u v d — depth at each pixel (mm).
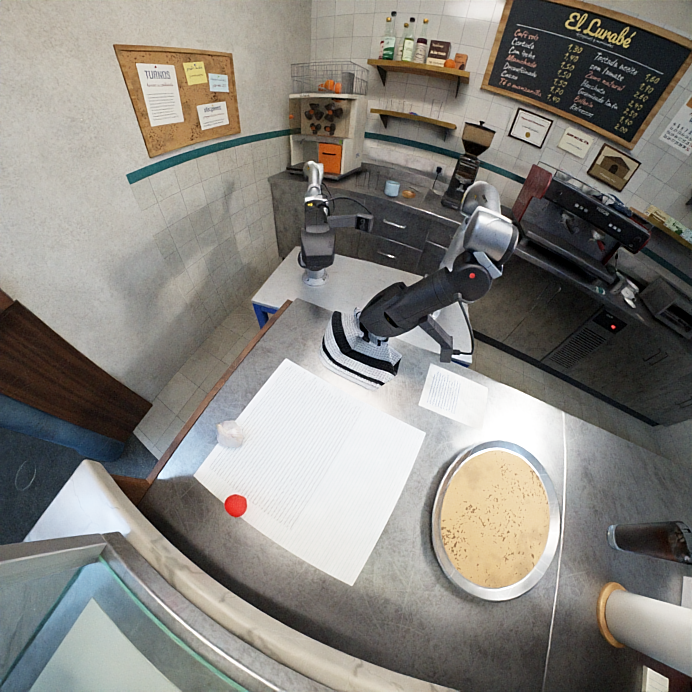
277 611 236
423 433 461
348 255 1756
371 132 1415
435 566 294
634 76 430
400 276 933
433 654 192
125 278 861
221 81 741
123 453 1026
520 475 392
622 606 163
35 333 509
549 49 555
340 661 125
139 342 1064
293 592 260
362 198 1327
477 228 270
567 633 177
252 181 1362
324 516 352
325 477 398
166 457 377
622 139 641
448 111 1084
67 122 364
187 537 292
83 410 774
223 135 955
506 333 1559
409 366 564
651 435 1206
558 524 305
